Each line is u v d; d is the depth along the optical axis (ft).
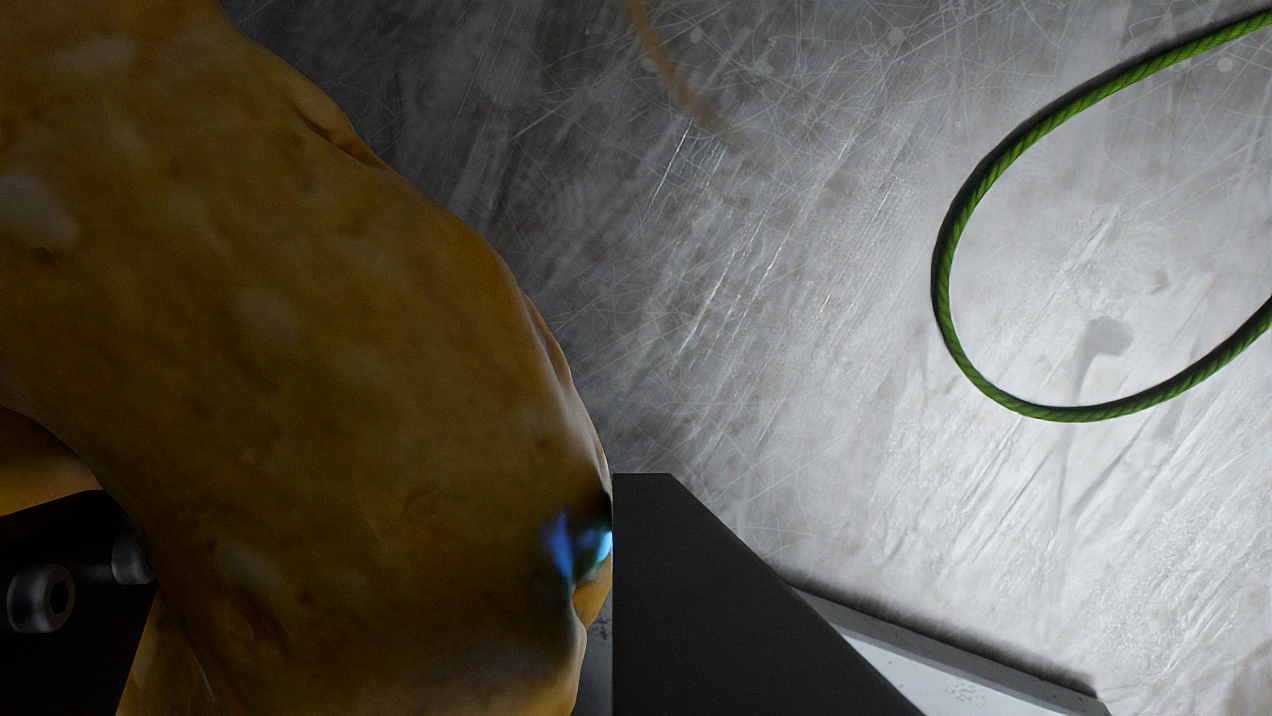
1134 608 0.927
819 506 0.894
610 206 0.799
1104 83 0.758
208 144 0.282
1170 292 0.816
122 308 0.271
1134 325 0.827
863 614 0.922
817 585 0.924
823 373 0.847
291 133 0.294
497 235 0.809
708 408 0.861
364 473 0.286
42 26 0.281
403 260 0.293
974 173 0.784
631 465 0.882
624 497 0.327
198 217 0.276
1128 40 0.747
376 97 0.771
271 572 0.285
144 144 0.276
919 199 0.792
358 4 0.747
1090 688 0.960
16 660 0.287
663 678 0.174
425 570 0.294
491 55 0.759
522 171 0.790
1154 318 0.825
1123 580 0.916
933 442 0.869
